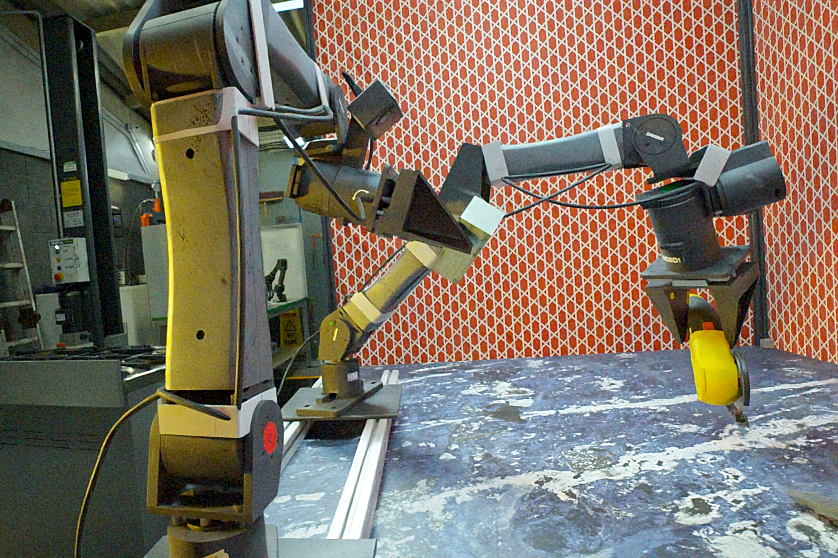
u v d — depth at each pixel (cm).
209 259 35.6
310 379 525.1
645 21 118.0
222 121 34.3
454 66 125.8
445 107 126.8
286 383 516.1
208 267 35.6
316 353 641.7
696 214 62.2
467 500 56.5
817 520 46.6
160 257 470.9
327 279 132.2
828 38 92.7
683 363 107.3
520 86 123.5
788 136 104.7
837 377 88.6
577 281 123.8
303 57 50.0
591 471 60.8
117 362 146.1
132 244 573.7
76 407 156.7
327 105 54.5
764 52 109.8
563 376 105.6
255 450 33.6
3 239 398.7
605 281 122.7
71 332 331.9
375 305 81.2
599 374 104.6
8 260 402.1
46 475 163.2
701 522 48.0
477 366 121.8
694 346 66.6
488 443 72.7
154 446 35.5
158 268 471.5
